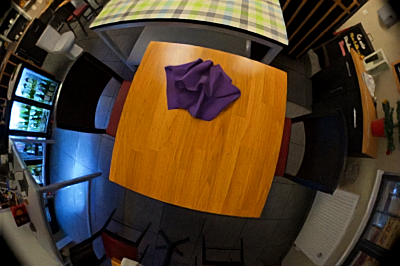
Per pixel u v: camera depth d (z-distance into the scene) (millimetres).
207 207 458
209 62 480
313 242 707
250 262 1061
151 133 487
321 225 746
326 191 399
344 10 329
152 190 464
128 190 1173
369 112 455
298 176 636
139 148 481
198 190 466
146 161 476
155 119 492
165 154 479
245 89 506
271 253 1071
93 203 1140
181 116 494
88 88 597
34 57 1054
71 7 1364
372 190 364
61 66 1350
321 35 748
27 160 704
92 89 628
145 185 466
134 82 509
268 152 480
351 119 630
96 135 1230
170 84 503
